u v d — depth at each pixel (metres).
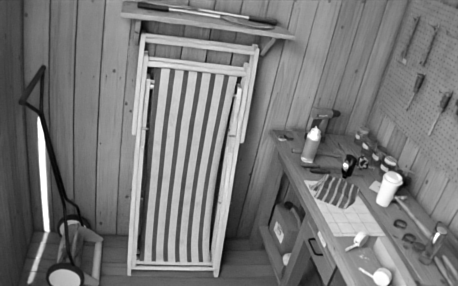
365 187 2.061
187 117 2.204
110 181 2.441
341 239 1.661
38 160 2.283
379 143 2.412
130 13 1.738
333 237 1.663
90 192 2.456
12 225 1.994
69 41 1.985
